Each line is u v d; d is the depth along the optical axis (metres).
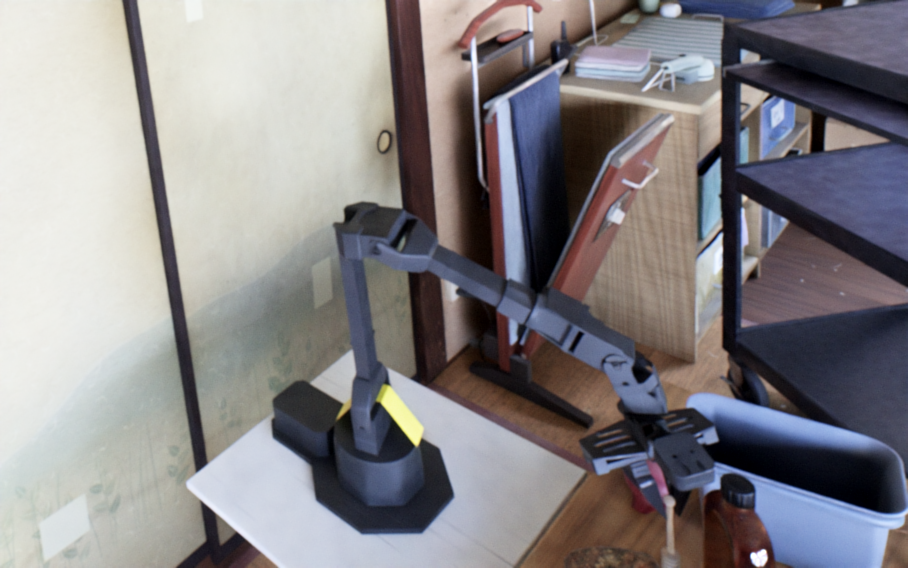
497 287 1.017
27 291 1.496
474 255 2.431
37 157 1.488
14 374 1.492
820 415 1.783
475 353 2.396
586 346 0.959
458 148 2.327
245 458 1.276
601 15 2.866
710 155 2.386
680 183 2.139
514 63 2.496
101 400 1.626
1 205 1.448
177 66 1.641
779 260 2.623
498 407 2.173
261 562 1.819
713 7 2.739
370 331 1.158
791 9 2.701
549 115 2.194
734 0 2.700
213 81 1.707
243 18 1.750
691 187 2.119
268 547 1.113
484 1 2.356
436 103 2.236
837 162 1.926
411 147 2.154
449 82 2.270
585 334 0.957
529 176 2.137
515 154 2.133
